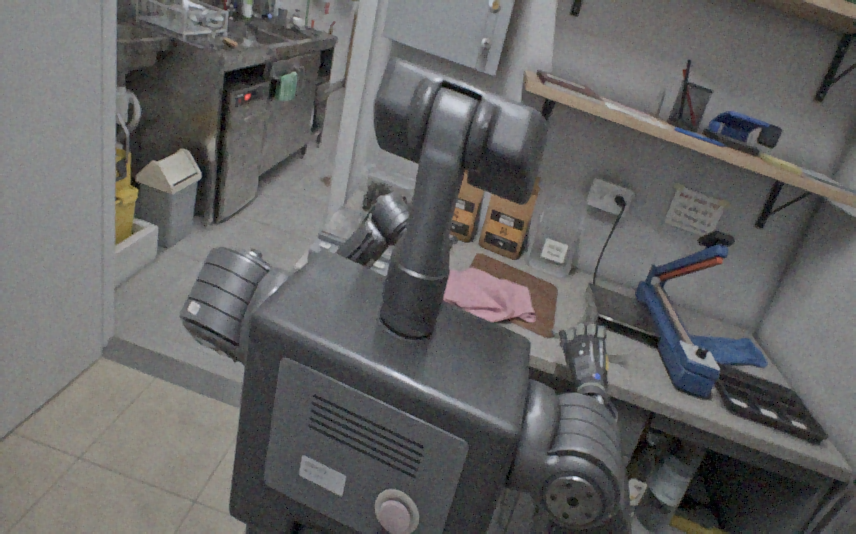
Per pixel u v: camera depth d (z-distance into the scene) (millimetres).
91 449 1716
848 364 1250
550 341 1223
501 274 1440
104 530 1519
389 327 540
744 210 1526
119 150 2451
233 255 606
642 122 1260
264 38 3732
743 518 1423
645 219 1576
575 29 1436
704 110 1455
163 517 1599
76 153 1651
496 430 470
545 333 1239
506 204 1507
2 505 1496
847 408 1221
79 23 1535
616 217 1587
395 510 513
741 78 1416
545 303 1371
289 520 571
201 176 2997
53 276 1688
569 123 1518
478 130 457
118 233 2459
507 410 487
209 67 2784
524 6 1436
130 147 3001
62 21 1476
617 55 1442
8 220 1468
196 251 2858
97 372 1983
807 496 1225
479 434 475
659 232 1583
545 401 558
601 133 1514
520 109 471
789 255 1550
